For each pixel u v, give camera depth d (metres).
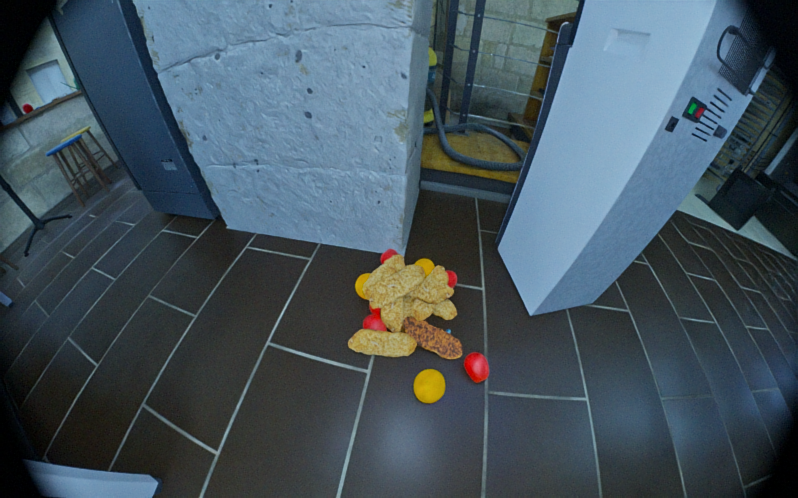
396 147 0.550
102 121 0.568
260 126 0.556
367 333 0.562
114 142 0.641
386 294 0.590
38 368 0.374
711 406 0.412
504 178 0.983
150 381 0.459
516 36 1.893
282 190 0.700
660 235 1.001
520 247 0.691
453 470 0.408
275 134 0.564
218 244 0.825
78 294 0.598
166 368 0.492
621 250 0.477
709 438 0.355
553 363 0.564
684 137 0.256
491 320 0.656
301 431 0.447
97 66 0.409
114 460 0.310
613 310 0.674
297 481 0.378
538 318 0.660
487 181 1.038
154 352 0.514
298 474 0.387
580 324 0.642
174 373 0.487
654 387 0.486
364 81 0.445
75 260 0.720
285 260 0.782
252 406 0.469
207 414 0.438
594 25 0.300
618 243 0.453
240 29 0.377
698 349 0.546
